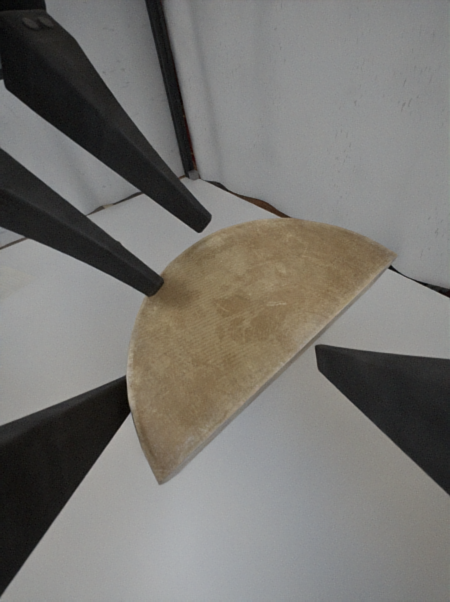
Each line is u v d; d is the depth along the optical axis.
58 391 0.431
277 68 0.528
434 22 0.336
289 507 0.295
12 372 0.468
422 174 0.418
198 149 0.894
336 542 0.271
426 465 0.051
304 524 0.284
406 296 0.481
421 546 0.262
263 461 0.329
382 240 0.547
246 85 0.627
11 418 0.408
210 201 0.838
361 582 0.251
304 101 0.516
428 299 0.471
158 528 0.296
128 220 0.815
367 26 0.393
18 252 0.759
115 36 0.693
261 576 0.261
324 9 0.415
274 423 0.358
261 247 0.121
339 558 0.263
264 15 0.500
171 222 0.774
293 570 0.261
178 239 0.706
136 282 0.091
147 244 0.707
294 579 0.257
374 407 0.067
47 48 0.091
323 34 0.433
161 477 0.074
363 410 0.074
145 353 0.092
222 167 0.851
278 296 0.106
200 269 0.112
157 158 0.107
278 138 0.616
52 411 0.062
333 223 0.619
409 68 0.379
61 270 0.670
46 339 0.513
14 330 0.541
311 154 0.562
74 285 0.621
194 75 0.745
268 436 0.348
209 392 0.086
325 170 0.558
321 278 0.113
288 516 0.290
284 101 0.552
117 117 0.101
